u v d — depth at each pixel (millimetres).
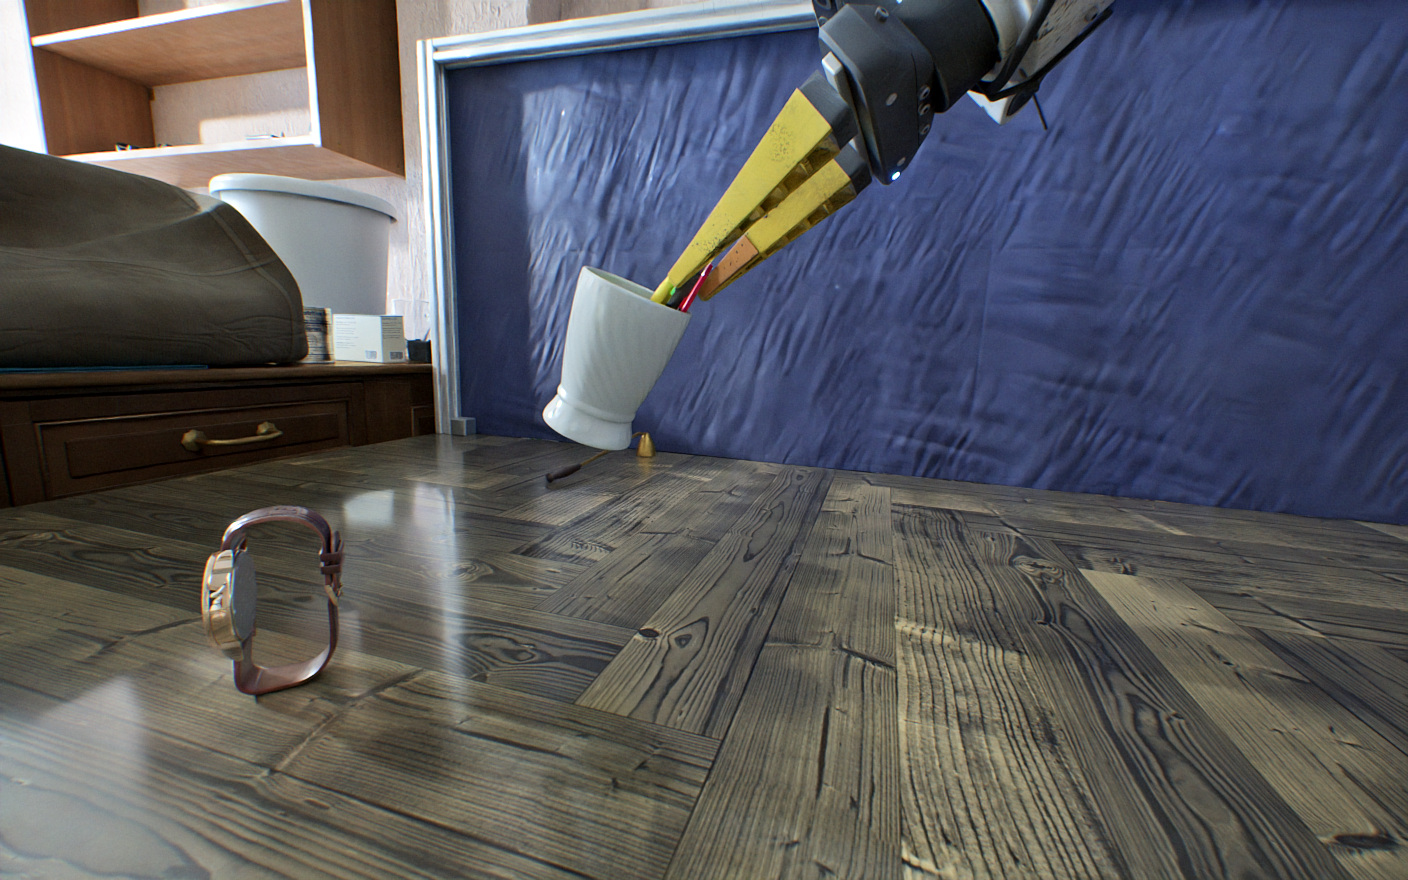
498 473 674
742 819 194
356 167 1459
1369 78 567
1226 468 650
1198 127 612
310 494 556
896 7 278
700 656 295
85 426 600
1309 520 617
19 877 164
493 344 910
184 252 722
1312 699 280
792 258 756
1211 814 205
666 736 234
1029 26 245
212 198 775
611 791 204
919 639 323
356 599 342
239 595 239
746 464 787
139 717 232
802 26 699
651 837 186
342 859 173
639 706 252
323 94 1267
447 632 308
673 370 834
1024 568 439
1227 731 252
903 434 750
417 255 1403
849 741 236
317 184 1025
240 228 753
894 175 343
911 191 702
